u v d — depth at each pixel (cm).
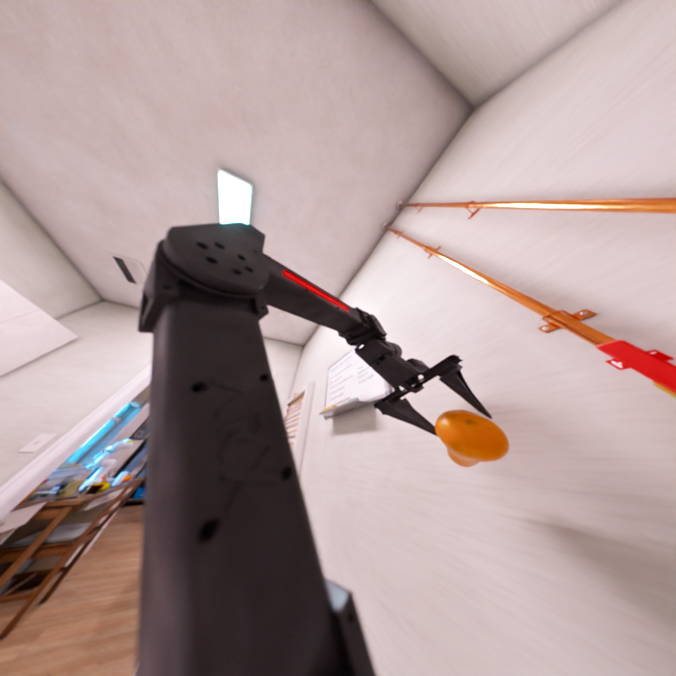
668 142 21.6
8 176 97.0
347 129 80.2
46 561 146.9
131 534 225.7
